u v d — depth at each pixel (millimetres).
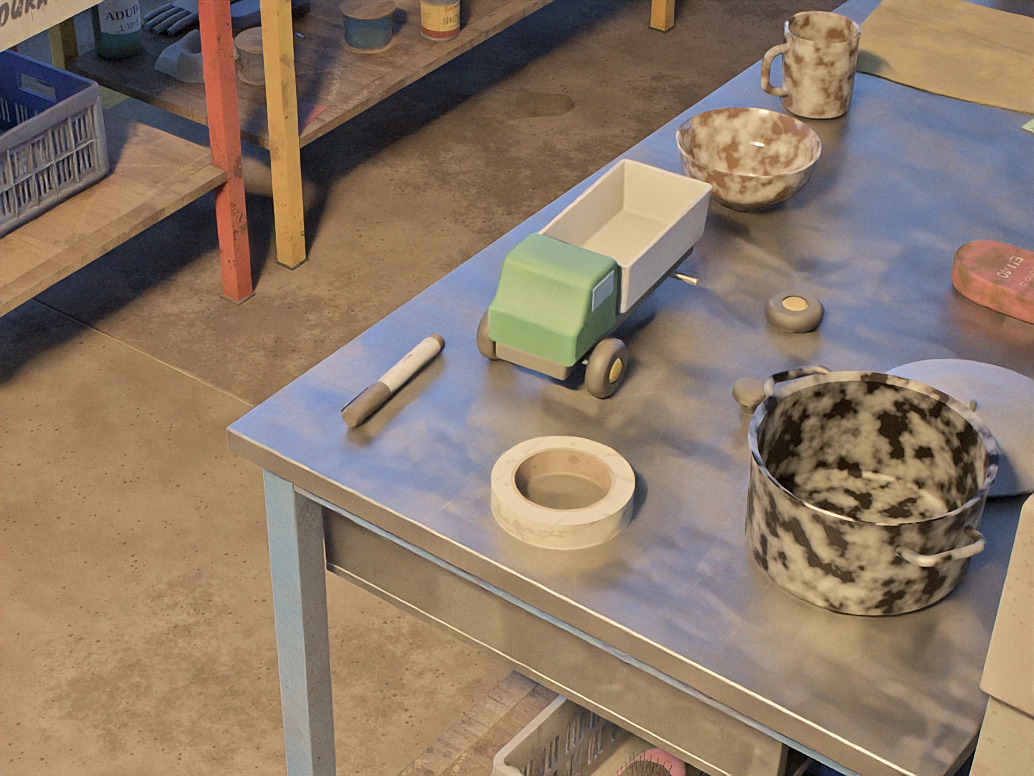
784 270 1831
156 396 3170
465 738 2195
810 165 1858
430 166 3664
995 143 1995
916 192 1927
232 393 3166
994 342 1733
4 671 2718
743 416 1668
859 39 1995
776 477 1579
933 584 1459
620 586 1518
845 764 1398
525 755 1973
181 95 3421
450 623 1748
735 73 3892
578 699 1684
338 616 2766
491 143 3718
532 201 3555
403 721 2609
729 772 1601
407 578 1755
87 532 2929
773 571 1497
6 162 2995
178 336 3292
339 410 1702
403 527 1600
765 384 1556
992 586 1496
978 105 2056
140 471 3029
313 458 1654
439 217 3528
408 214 3541
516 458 1601
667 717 1617
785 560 1478
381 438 1670
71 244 3036
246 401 3150
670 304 1797
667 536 1559
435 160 3680
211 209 3588
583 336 1649
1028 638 1155
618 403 1690
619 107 3803
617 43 4008
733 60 3935
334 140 3755
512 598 1588
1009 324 1752
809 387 1536
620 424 1668
